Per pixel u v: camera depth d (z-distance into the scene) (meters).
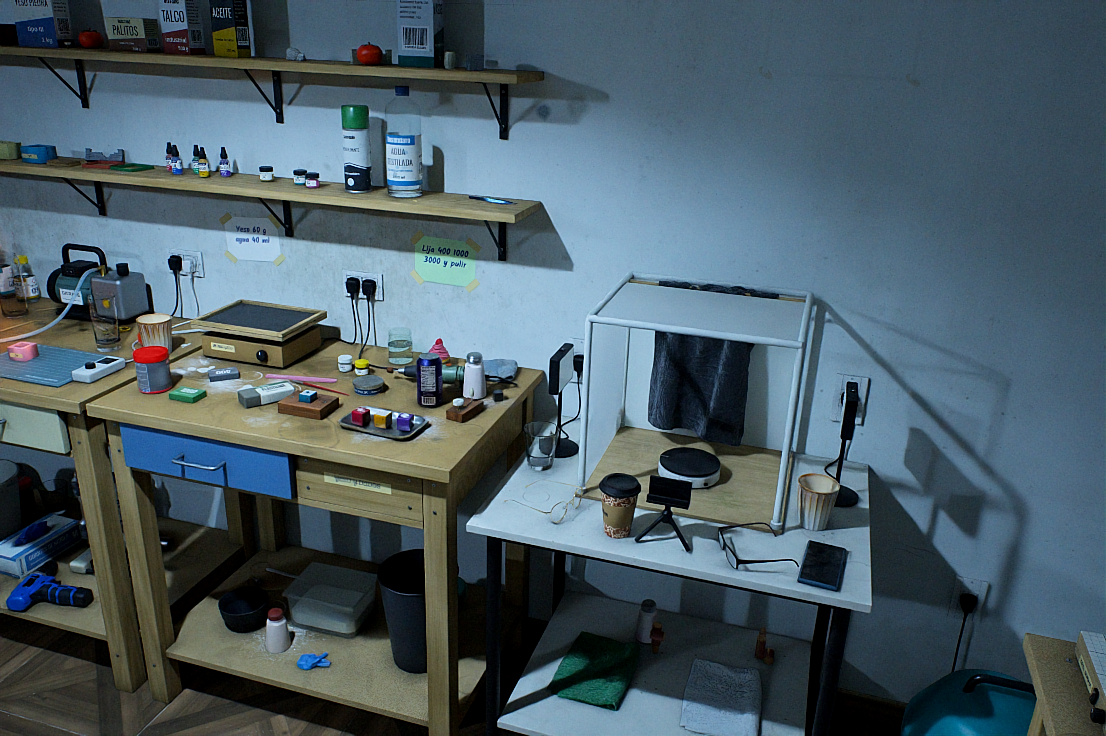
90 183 2.560
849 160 1.926
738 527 1.846
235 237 2.472
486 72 1.926
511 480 2.002
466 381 2.105
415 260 2.327
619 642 2.271
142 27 2.204
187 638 2.343
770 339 1.698
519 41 2.053
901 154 1.891
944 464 2.090
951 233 1.914
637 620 2.380
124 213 2.559
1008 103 1.800
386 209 2.090
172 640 2.316
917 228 1.932
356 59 2.057
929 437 2.079
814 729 1.779
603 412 2.050
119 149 2.467
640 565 1.729
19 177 2.630
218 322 2.282
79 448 2.114
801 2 1.850
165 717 2.295
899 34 1.817
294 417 1.993
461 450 1.868
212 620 2.415
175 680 2.351
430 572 1.920
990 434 2.034
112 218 2.578
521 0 2.020
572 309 2.241
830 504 1.818
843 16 1.836
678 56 1.959
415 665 2.231
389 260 2.351
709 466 1.999
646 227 2.112
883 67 1.846
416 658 2.220
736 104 1.957
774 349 2.087
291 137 2.315
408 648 2.206
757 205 2.017
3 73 2.520
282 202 2.389
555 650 2.255
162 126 2.421
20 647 2.527
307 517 2.744
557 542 1.770
